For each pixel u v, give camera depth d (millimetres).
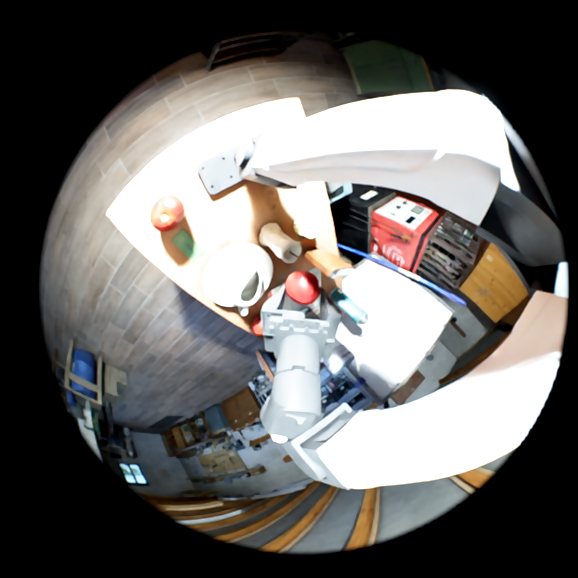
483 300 1003
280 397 133
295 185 166
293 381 147
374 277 1071
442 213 1035
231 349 2063
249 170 135
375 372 744
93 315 535
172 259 252
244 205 283
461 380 51
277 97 549
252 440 2719
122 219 135
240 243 332
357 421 101
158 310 1073
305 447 94
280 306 246
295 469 2090
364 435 72
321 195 369
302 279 255
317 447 85
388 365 741
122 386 838
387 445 51
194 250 272
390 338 818
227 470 2104
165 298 1072
